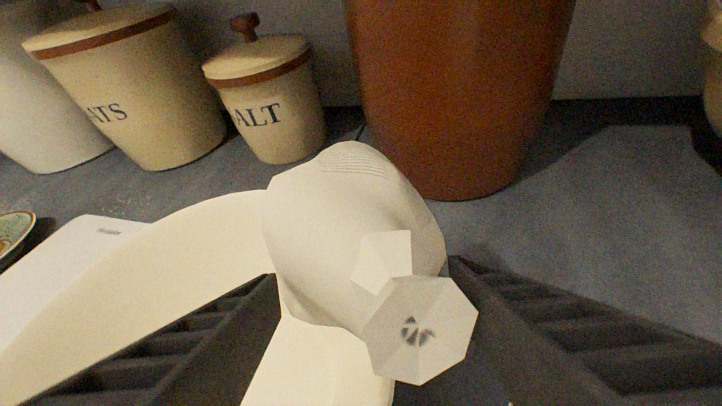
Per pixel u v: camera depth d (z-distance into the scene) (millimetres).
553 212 272
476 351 200
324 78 501
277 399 198
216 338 56
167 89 400
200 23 501
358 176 102
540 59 211
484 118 229
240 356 64
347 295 85
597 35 355
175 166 459
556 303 55
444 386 189
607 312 50
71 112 495
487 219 280
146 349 57
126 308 201
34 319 169
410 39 202
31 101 457
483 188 288
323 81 506
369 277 81
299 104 366
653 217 250
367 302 82
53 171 527
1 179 557
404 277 75
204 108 452
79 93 374
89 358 180
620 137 329
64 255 328
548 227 261
